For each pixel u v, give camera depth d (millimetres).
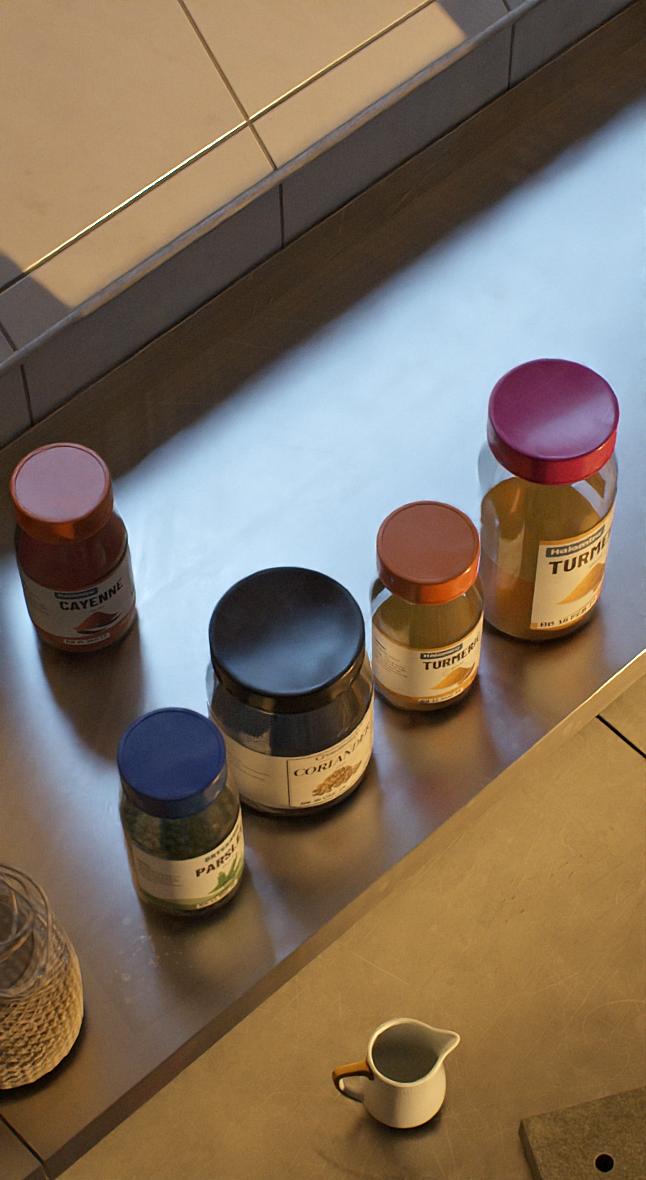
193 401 1455
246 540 1398
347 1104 2023
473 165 1558
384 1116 1979
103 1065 1220
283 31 1414
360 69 1441
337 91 1435
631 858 2147
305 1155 1998
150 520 1407
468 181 1551
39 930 1164
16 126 1336
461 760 1315
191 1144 2005
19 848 1289
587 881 2135
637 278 1503
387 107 1451
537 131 1575
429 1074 1931
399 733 1325
